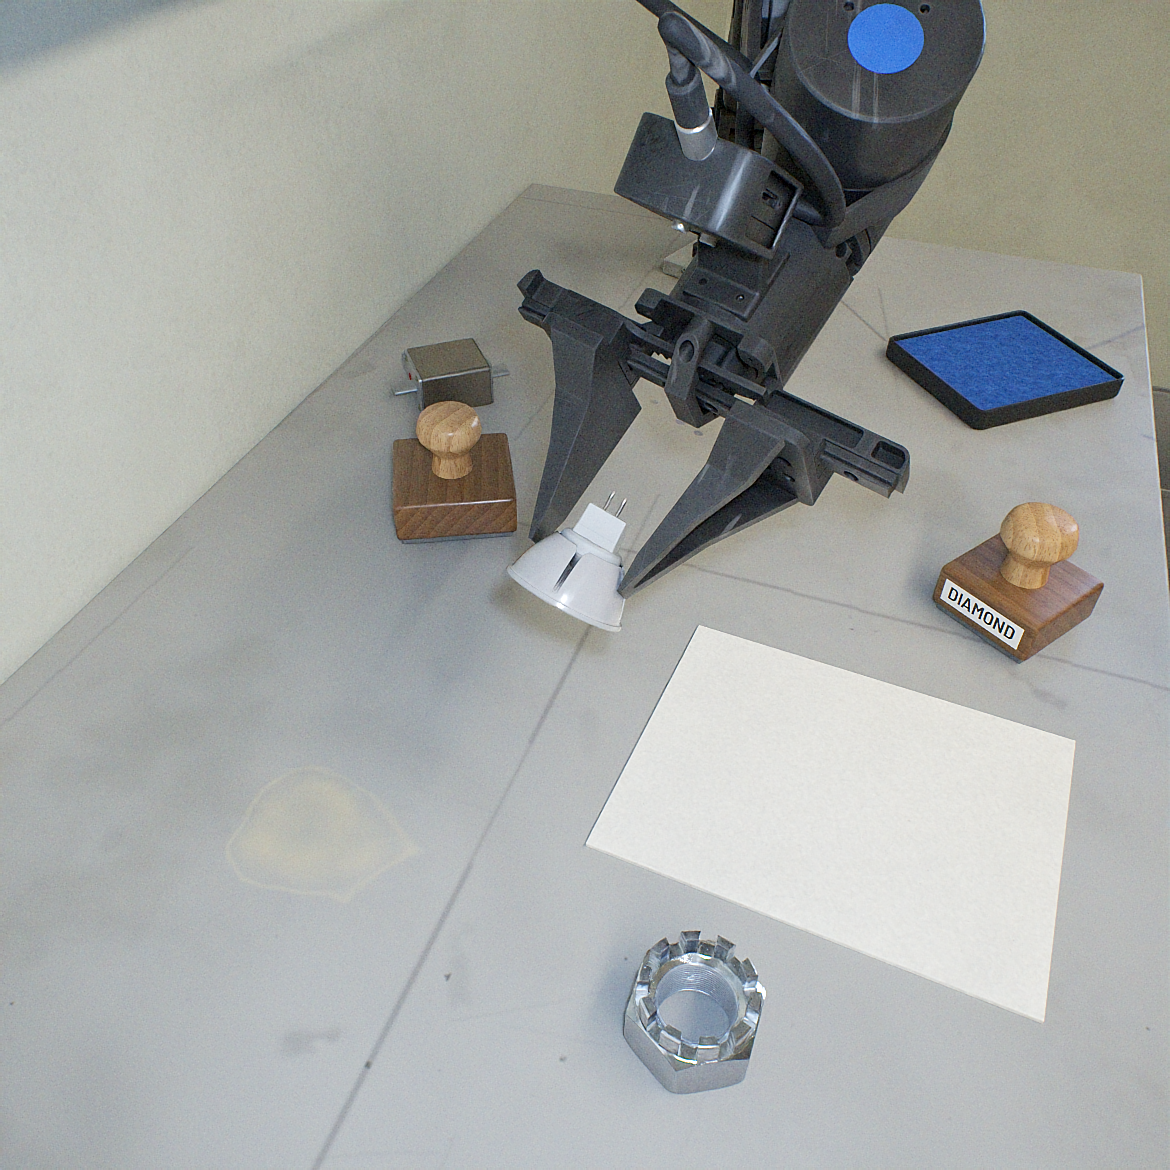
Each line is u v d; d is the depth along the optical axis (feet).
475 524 1.953
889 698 1.689
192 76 1.805
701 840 1.483
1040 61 4.925
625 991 1.322
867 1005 1.312
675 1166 1.171
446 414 1.909
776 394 1.276
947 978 1.333
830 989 1.327
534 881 1.439
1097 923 1.401
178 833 1.492
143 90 1.707
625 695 1.697
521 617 1.832
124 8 1.630
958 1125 1.207
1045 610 1.713
